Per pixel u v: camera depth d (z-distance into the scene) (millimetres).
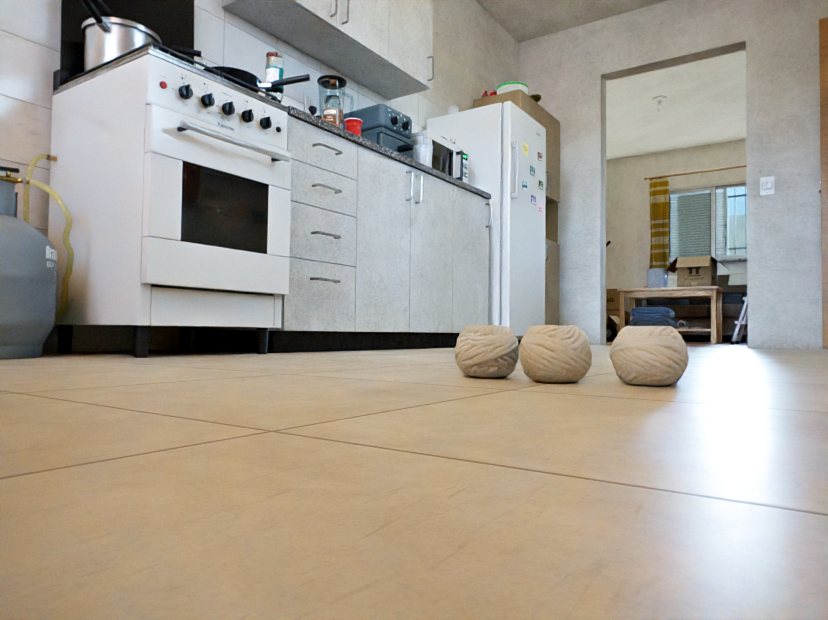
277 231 1978
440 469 350
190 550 217
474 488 308
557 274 4730
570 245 4767
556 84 4879
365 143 2453
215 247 1773
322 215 2256
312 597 180
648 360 908
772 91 4010
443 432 480
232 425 502
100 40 1851
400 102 3611
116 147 1700
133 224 1637
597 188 4659
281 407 623
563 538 235
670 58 4387
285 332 2170
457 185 3100
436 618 168
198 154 1726
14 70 1868
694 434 485
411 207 2755
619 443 441
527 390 843
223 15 2531
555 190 4708
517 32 4905
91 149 1778
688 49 4317
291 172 2124
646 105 6428
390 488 306
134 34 1881
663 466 366
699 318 6961
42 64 1936
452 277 3064
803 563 212
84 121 1807
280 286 1987
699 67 5500
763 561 213
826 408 674
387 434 467
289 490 300
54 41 1967
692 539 235
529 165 3677
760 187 4025
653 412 620
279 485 310
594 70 4704
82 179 1802
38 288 1546
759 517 265
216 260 1775
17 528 239
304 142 2179
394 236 2641
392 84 3283
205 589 185
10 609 170
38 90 1925
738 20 4140
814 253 3847
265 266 1934
